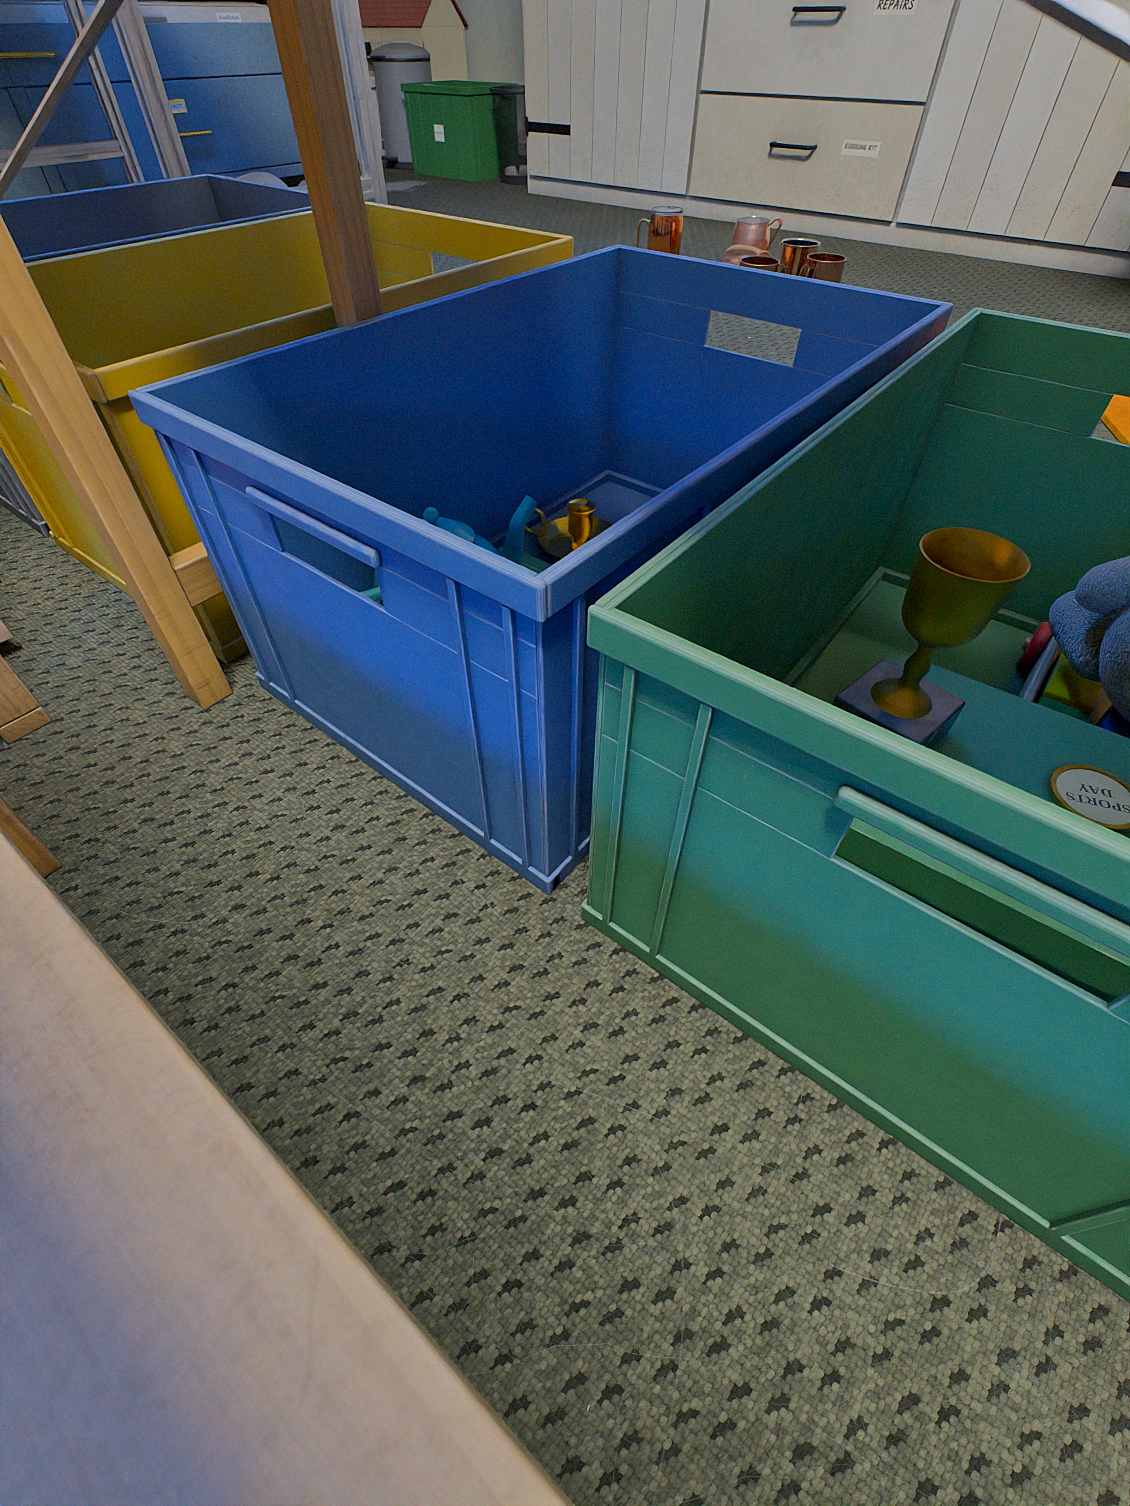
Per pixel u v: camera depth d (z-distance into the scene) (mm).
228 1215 183
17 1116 199
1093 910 232
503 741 429
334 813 573
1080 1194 332
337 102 505
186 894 520
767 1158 400
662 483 922
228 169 2383
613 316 825
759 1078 430
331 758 616
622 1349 342
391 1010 459
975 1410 327
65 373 453
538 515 880
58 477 703
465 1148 403
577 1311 352
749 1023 436
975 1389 332
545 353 764
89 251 758
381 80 2833
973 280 1742
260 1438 154
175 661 621
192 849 549
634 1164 398
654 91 2146
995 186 1789
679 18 2001
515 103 2552
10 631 744
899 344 549
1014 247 1849
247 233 867
